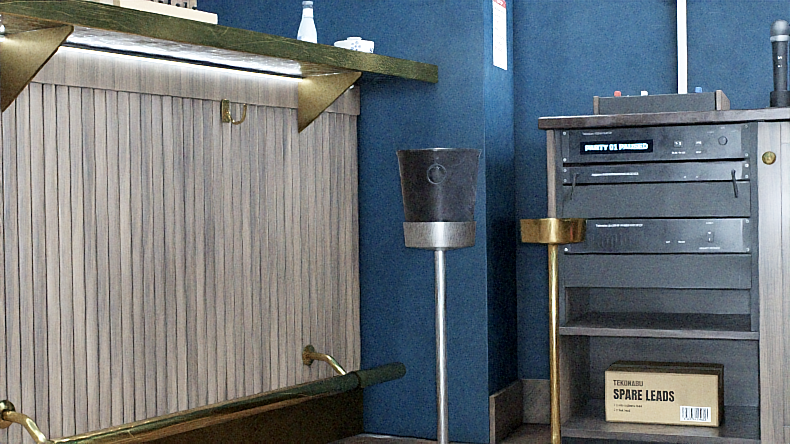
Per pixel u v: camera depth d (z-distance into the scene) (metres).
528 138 3.551
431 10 3.305
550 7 3.520
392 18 3.380
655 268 2.940
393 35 3.379
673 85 3.395
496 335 3.339
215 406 2.633
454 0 3.268
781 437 2.804
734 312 3.316
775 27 3.129
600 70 3.470
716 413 3.002
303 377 3.216
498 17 3.387
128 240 2.650
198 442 2.848
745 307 3.305
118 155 2.636
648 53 3.419
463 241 2.484
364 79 3.273
